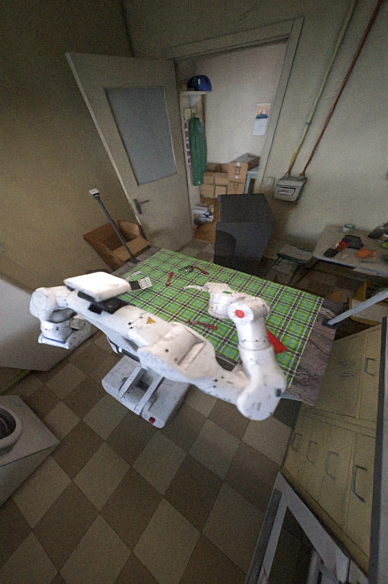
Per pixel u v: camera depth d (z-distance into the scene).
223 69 2.675
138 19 1.240
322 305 1.039
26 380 1.526
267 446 1.146
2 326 1.071
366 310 1.342
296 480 0.879
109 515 0.990
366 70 0.991
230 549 0.892
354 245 1.481
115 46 1.297
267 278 2.207
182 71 1.781
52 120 1.227
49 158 1.311
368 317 1.300
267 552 0.761
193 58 1.293
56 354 1.514
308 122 1.233
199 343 0.505
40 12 0.986
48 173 1.348
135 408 1.061
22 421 1.197
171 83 1.387
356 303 1.388
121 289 0.453
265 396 0.426
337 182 1.450
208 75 2.802
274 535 0.778
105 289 0.419
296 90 1.165
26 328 1.195
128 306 0.511
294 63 1.084
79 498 1.040
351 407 0.817
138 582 0.845
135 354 0.737
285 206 1.801
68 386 1.472
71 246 1.757
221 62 2.628
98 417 1.310
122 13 1.243
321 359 0.829
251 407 0.423
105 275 0.487
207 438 1.191
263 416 0.427
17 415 1.157
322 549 0.572
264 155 1.527
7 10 0.908
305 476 0.836
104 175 1.676
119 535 0.941
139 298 1.163
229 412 1.283
